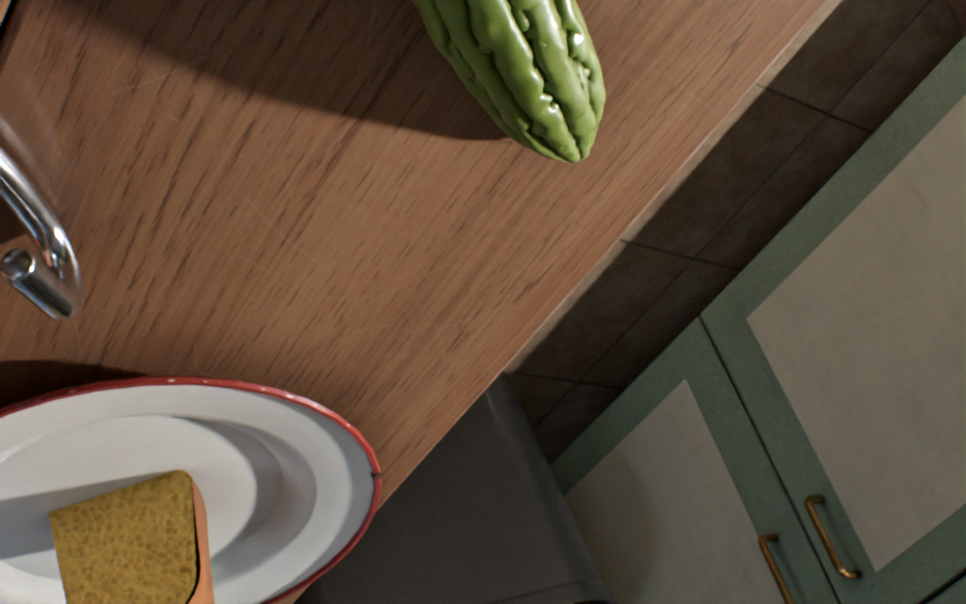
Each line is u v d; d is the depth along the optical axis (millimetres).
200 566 464
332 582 1370
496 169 380
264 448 452
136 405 397
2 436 389
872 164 1401
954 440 1250
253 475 464
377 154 360
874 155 1400
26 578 474
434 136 361
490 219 397
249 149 344
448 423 482
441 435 487
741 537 1465
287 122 341
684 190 1672
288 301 399
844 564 1337
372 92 341
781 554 1413
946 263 1295
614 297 1815
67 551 434
